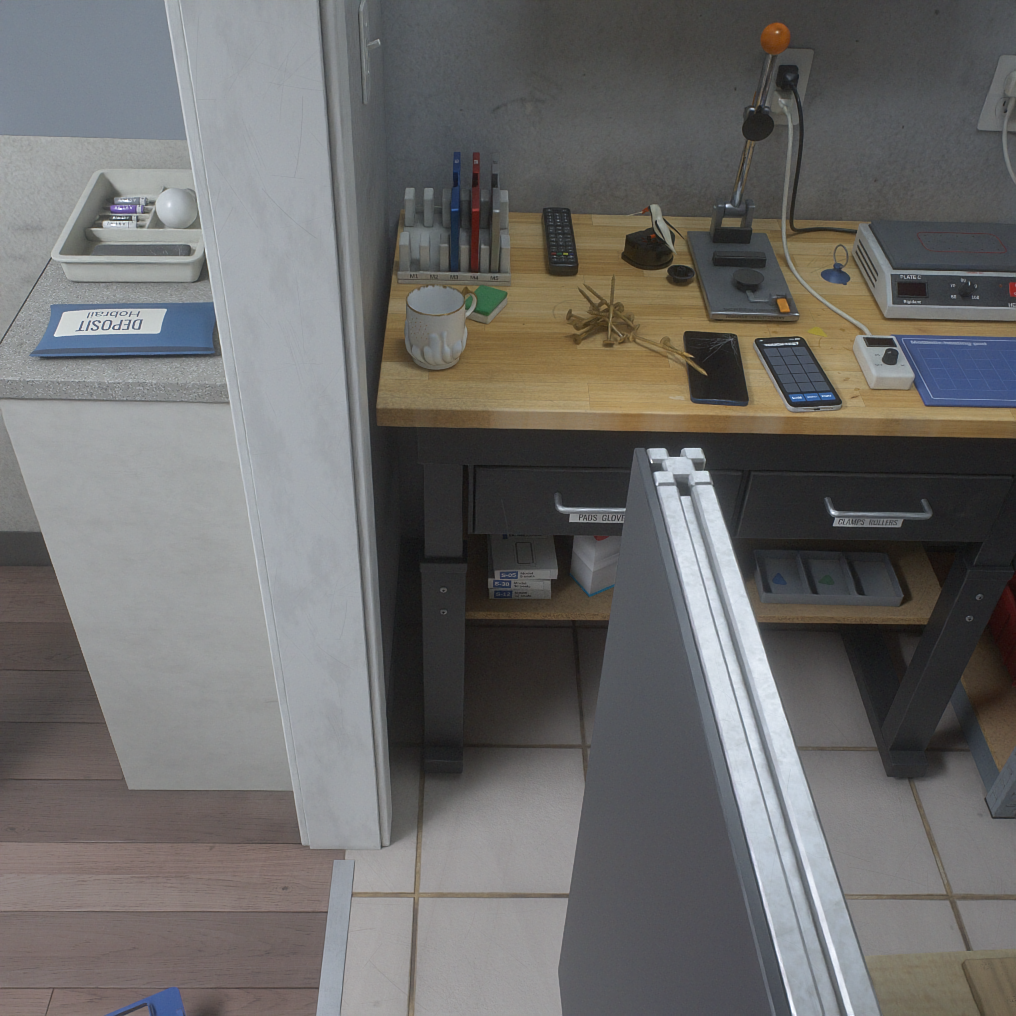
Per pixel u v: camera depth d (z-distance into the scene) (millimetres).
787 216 1840
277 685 1591
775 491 1539
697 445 1486
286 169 1060
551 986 1714
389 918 1788
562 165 1774
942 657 1824
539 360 1493
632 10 1615
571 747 2057
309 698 1602
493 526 1576
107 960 1719
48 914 1772
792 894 386
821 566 1910
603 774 681
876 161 1778
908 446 1492
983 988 941
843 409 1433
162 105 1133
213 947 1741
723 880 404
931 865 1897
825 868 386
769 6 1615
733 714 436
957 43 1654
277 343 1192
